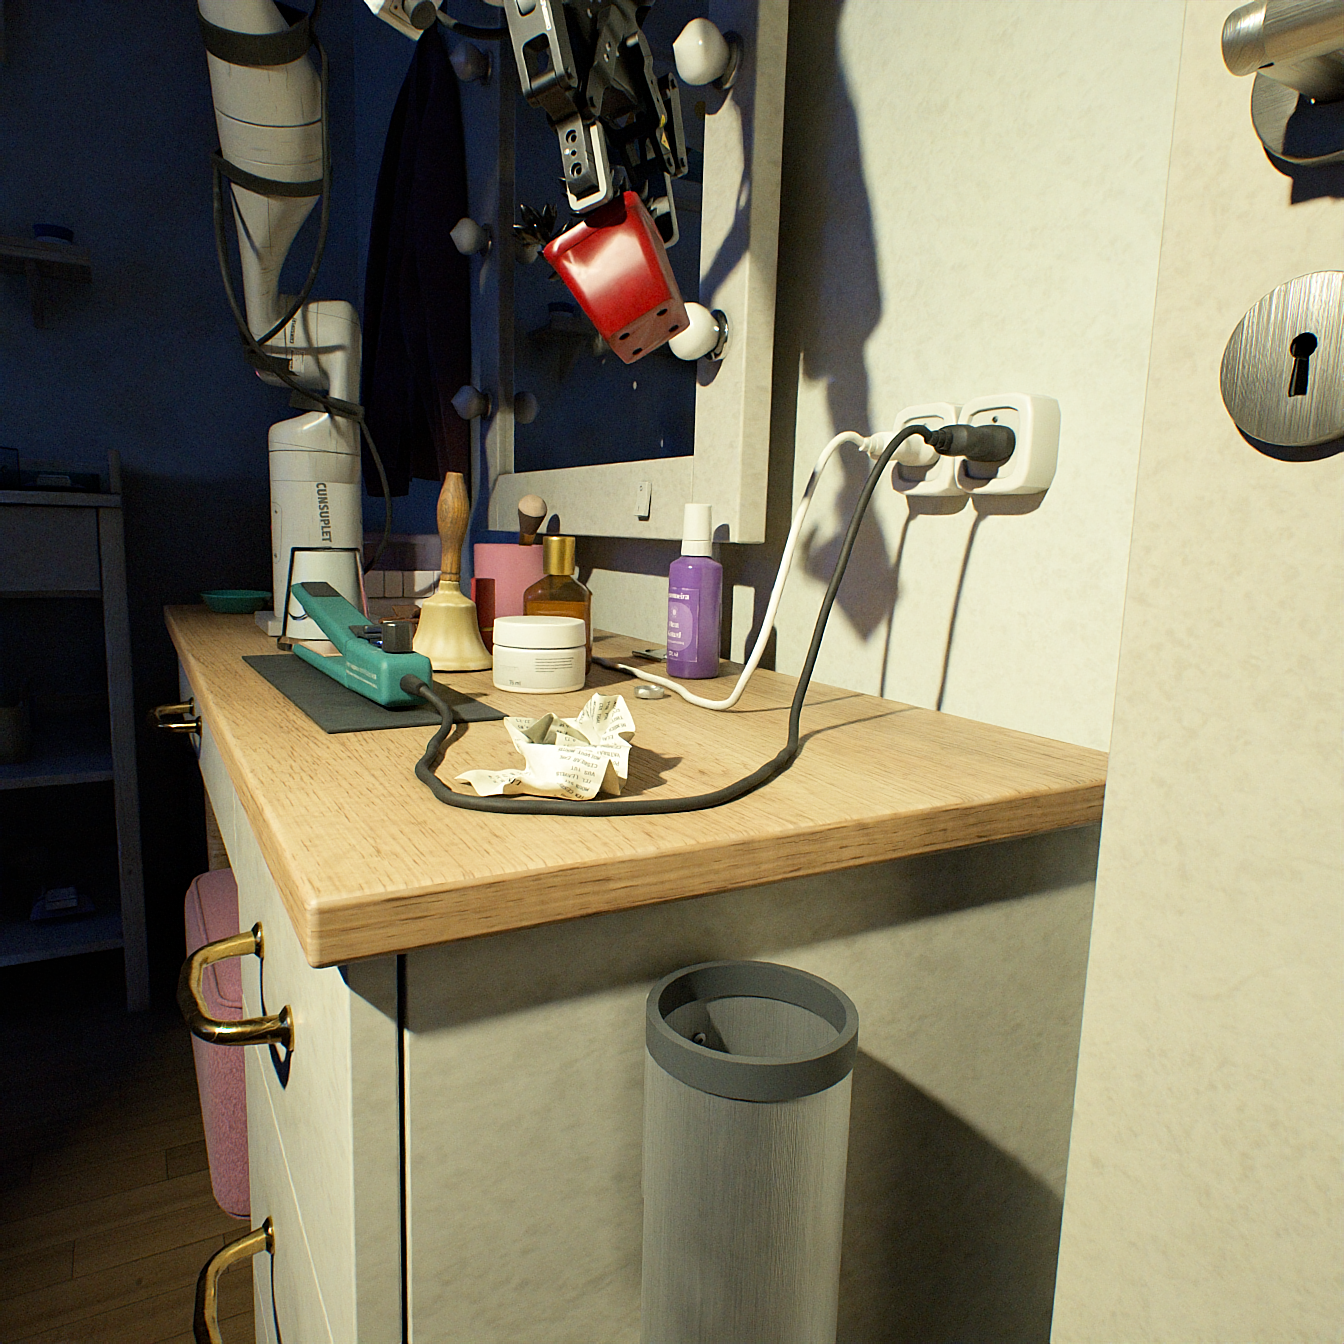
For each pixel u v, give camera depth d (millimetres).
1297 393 305
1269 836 325
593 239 493
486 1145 365
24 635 2045
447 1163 358
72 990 1775
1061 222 595
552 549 760
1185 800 349
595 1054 382
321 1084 389
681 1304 343
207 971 958
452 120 1543
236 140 825
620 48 506
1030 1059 518
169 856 2247
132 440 2089
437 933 330
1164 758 355
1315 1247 320
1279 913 323
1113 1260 385
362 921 316
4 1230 1180
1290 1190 325
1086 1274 396
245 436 2195
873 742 566
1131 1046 373
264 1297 653
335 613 730
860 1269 477
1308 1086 319
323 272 2224
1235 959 337
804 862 405
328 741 528
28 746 1751
